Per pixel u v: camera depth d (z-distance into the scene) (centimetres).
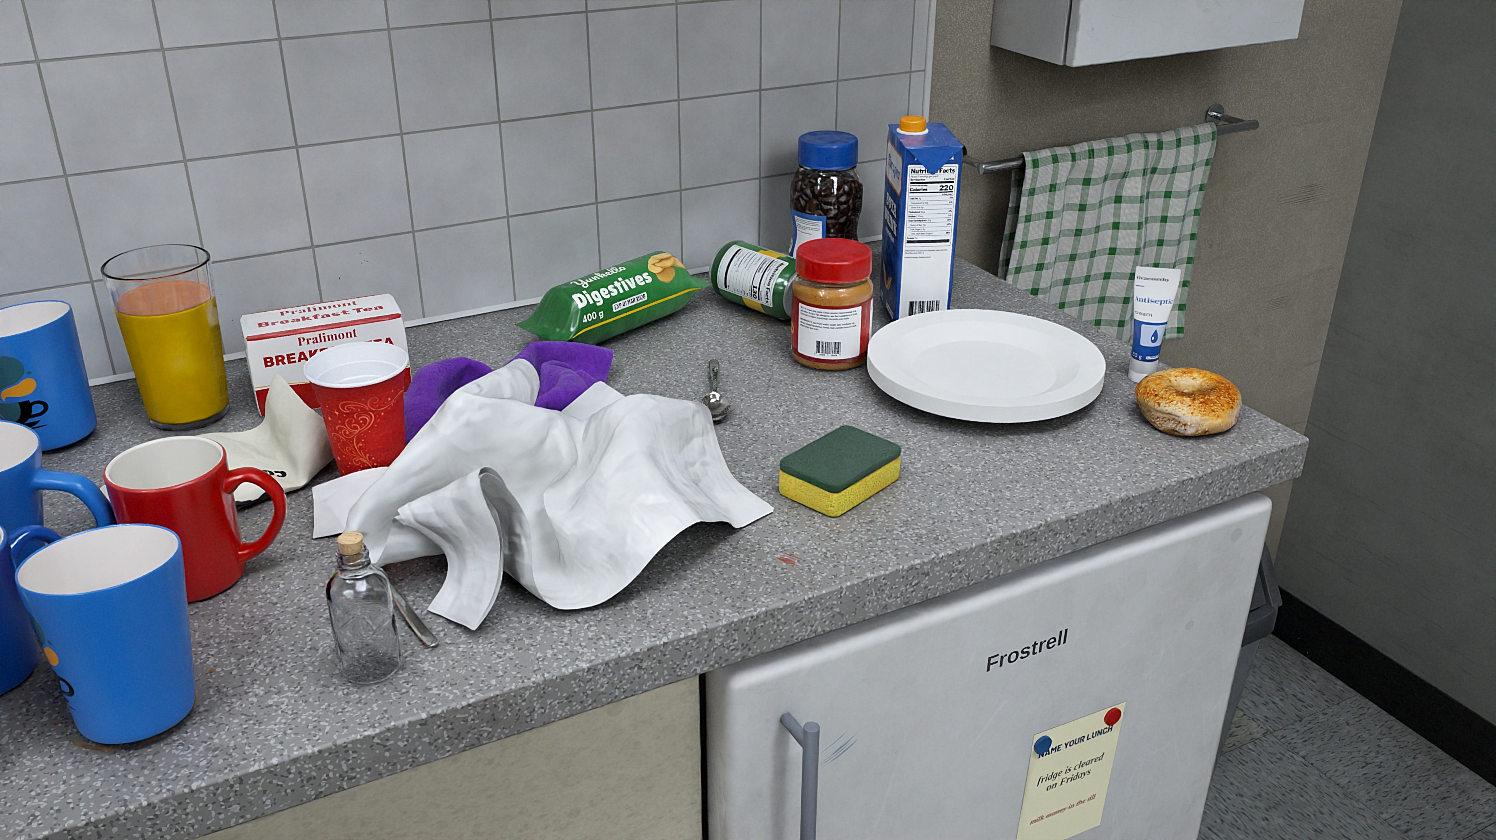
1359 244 201.3
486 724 82.4
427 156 127.5
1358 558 214.5
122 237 117.4
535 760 90.9
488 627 87.8
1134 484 105.0
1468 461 192.5
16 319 110.8
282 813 82.7
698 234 145.8
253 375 113.3
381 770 80.0
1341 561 217.8
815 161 136.1
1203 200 183.6
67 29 108.5
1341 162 194.3
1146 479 105.8
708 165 142.7
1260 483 111.4
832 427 113.9
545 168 133.9
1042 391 116.9
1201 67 172.7
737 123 142.3
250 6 114.4
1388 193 194.8
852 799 103.1
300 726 78.8
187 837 75.4
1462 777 201.9
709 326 134.0
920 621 98.3
